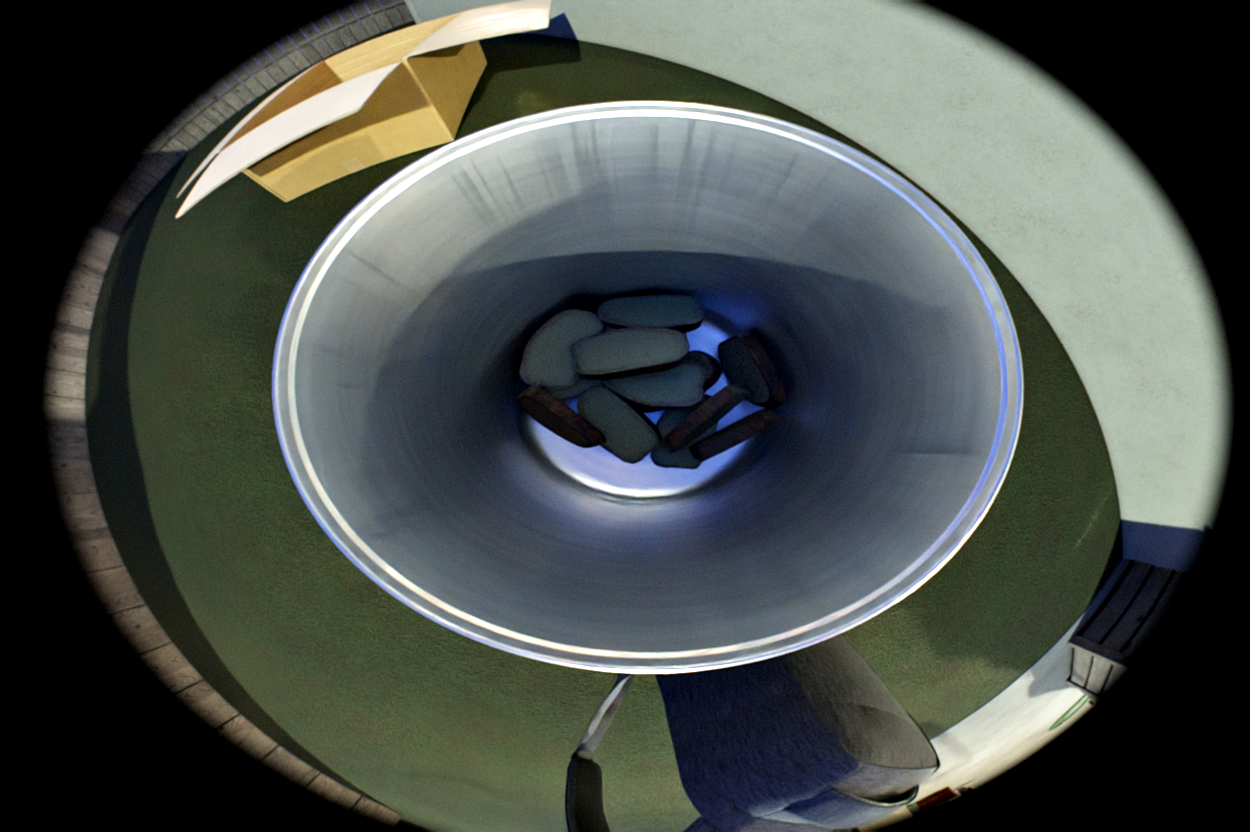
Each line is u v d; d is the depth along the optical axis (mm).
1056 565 476
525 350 445
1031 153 262
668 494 497
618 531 330
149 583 495
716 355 526
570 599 170
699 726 203
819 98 525
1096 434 513
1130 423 405
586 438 450
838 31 264
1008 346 131
